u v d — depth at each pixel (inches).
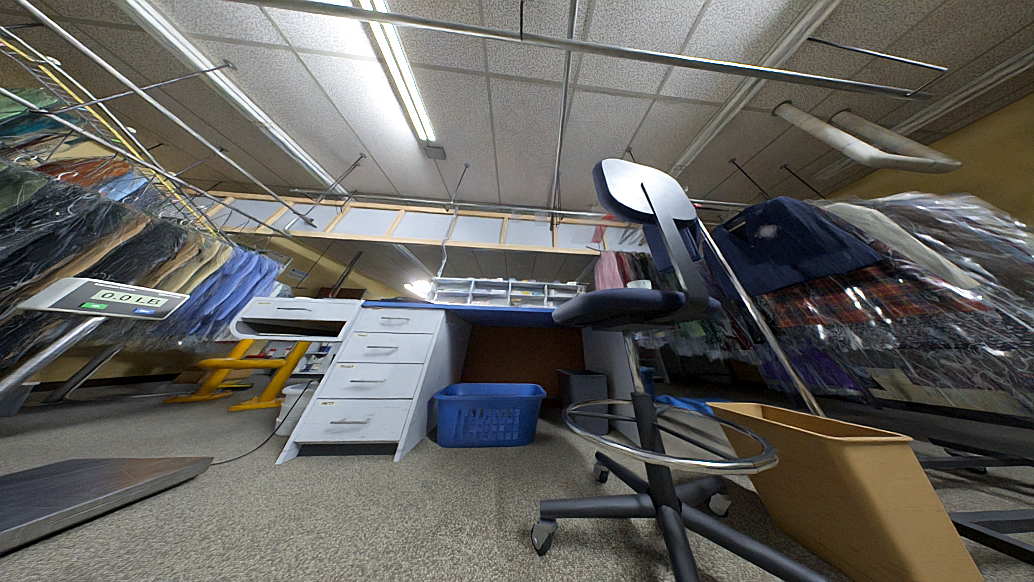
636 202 22.34
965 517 15.81
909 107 54.32
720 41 43.66
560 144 41.07
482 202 92.83
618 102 54.69
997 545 13.93
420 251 141.02
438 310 41.11
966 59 45.44
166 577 13.71
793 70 47.81
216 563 14.66
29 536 15.10
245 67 49.48
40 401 51.53
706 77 49.37
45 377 62.47
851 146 41.67
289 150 68.71
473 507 20.42
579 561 15.39
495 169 75.79
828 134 45.04
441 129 62.40
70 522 16.49
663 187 26.18
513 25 42.15
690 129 60.83
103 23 43.13
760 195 85.08
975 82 48.33
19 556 14.82
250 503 20.27
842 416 55.47
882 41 43.14
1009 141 52.87
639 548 16.52
